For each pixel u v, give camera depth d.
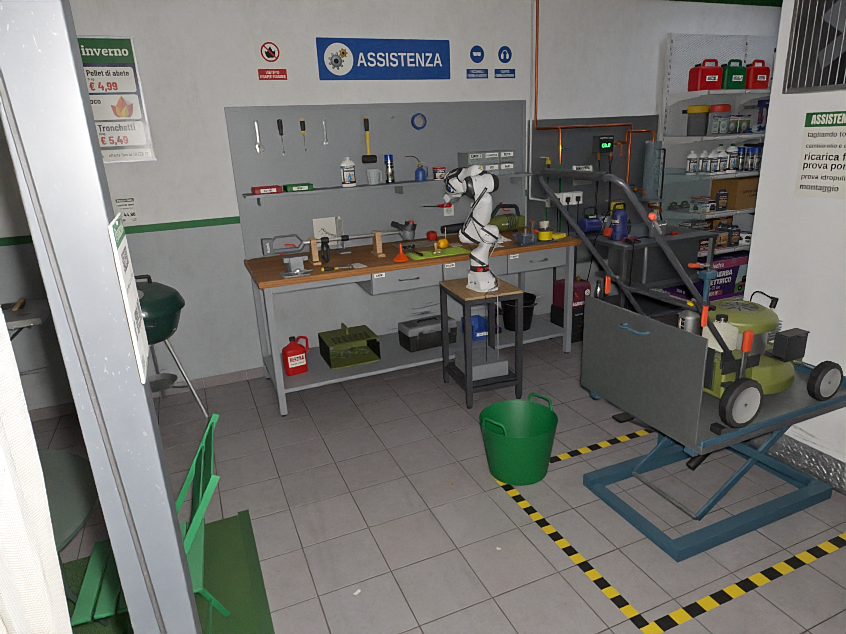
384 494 2.807
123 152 3.518
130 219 3.635
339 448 3.239
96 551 1.822
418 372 4.219
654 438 3.197
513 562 2.329
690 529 2.473
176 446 3.341
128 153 3.530
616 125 4.878
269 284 3.336
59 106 0.468
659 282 4.741
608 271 2.421
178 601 0.627
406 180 4.271
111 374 0.538
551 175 2.043
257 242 3.959
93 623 2.116
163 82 3.513
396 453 3.162
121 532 0.582
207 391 4.058
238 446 3.308
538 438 2.707
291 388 3.627
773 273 2.791
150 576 0.607
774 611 2.043
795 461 2.840
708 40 5.025
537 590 2.183
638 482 2.811
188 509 2.759
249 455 3.209
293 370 3.806
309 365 3.976
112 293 0.520
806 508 2.571
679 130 5.163
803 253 2.639
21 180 0.471
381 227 4.291
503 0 4.234
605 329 2.447
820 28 2.405
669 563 2.287
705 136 4.728
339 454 3.178
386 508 2.701
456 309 4.779
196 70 3.566
